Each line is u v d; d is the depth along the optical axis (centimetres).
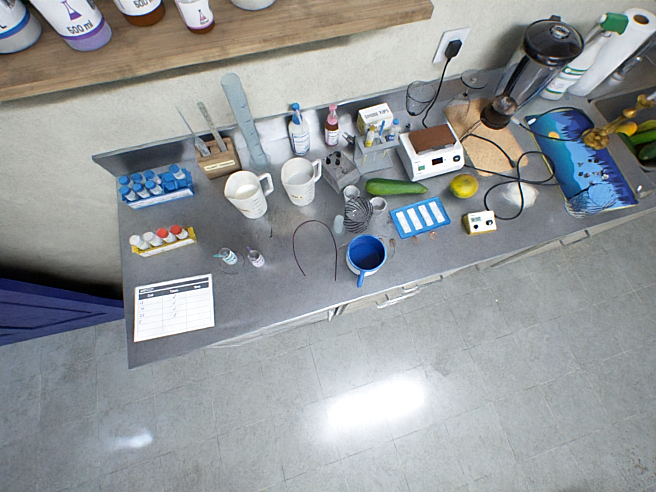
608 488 135.6
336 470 135.9
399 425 142.8
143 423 140.9
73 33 39.8
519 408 146.4
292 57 68.1
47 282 135.5
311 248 78.3
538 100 98.2
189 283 73.9
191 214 81.0
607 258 175.2
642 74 103.4
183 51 43.0
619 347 157.6
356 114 90.4
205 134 79.7
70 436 138.4
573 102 98.2
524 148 91.2
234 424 141.5
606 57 86.7
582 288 168.5
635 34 79.5
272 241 78.7
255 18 45.8
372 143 77.8
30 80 40.4
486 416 144.9
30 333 139.9
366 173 86.2
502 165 88.5
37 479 132.5
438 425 143.1
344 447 139.1
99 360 150.1
